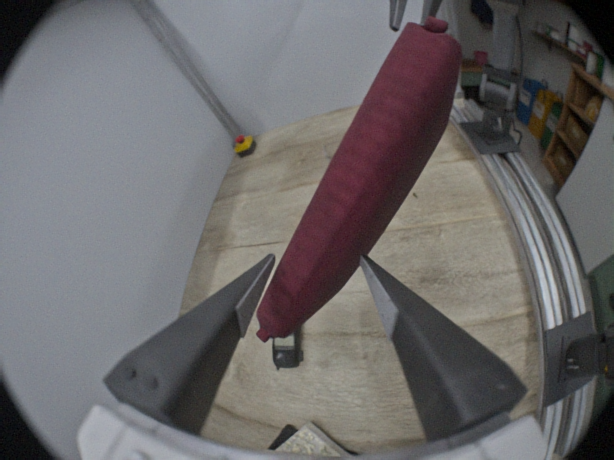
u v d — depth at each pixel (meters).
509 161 0.342
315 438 0.232
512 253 0.284
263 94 0.709
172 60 0.502
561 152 0.668
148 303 0.429
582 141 0.434
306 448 0.224
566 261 0.187
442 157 0.457
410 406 0.237
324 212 0.106
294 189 0.590
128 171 0.409
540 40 0.475
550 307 0.177
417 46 0.064
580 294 0.145
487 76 0.269
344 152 0.095
